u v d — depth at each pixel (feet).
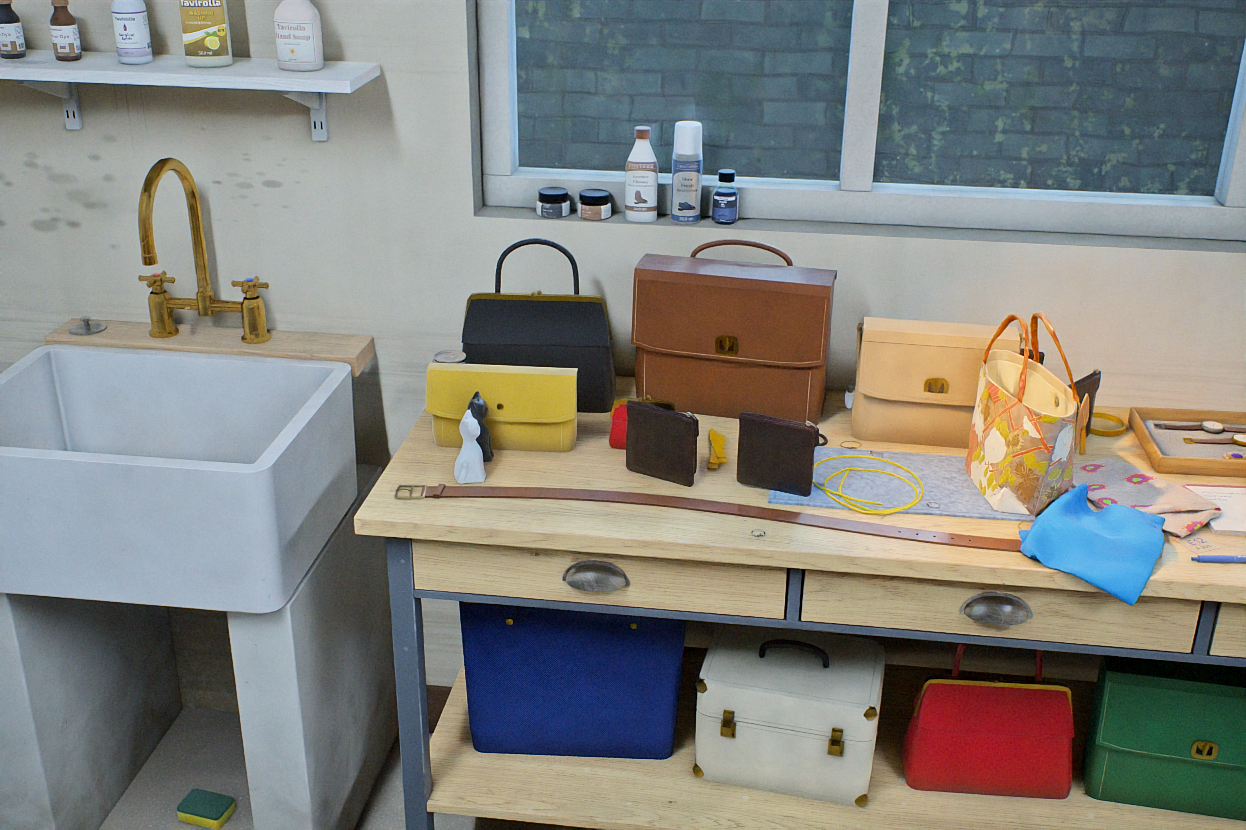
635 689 7.640
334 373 7.946
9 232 8.479
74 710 8.282
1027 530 6.469
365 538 8.520
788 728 7.383
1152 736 7.300
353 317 8.399
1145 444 7.382
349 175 8.024
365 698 8.748
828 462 7.209
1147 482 6.953
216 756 9.357
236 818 8.796
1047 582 6.278
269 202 8.162
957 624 6.561
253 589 7.084
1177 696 7.201
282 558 7.126
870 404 7.388
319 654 7.790
